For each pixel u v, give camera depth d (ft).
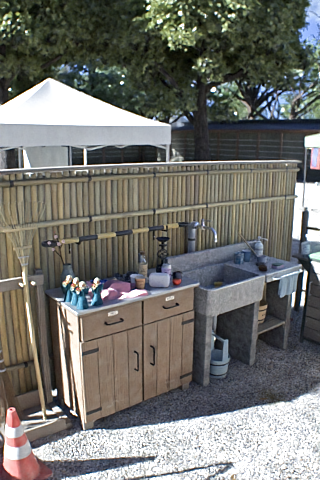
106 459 7.883
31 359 9.501
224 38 56.019
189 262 11.357
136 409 9.600
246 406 9.635
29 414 9.019
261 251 12.606
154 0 54.050
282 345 12.407
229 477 7.356
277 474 7.387
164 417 9.280
